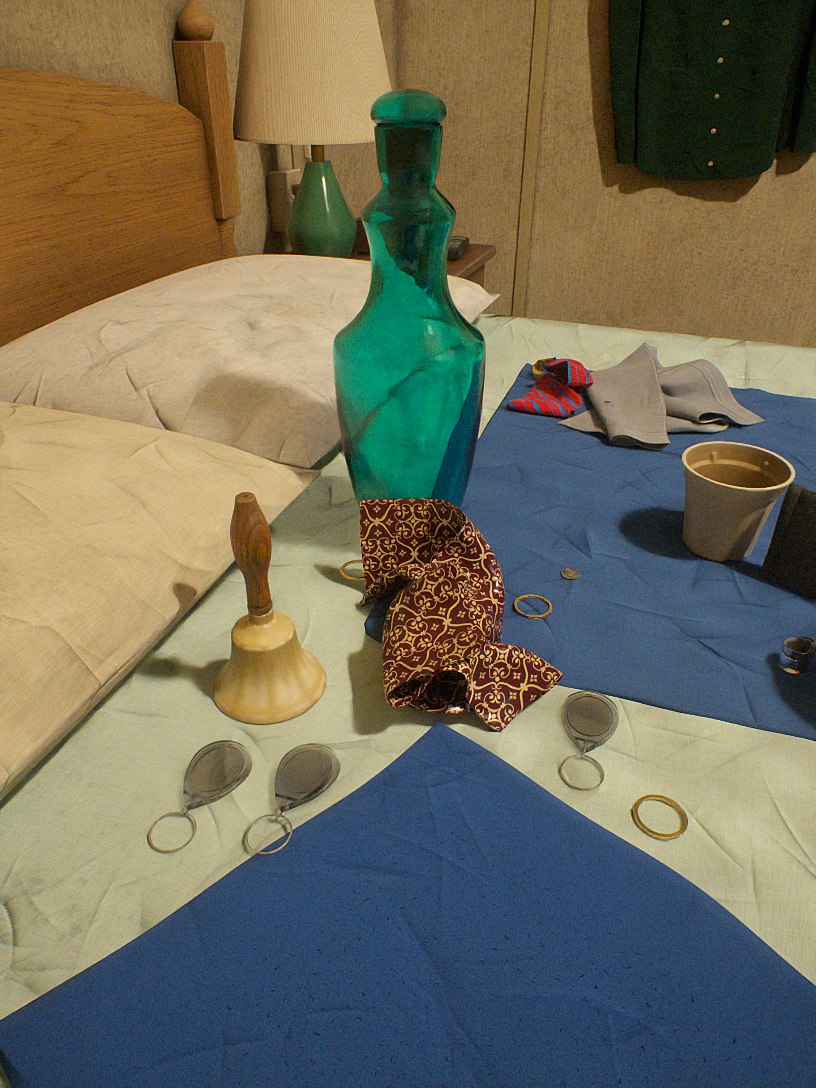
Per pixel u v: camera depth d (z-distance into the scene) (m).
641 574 0.691
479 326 1.260
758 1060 0.355
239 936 0.404
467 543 0.599
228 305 0.923
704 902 0.420
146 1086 0.345
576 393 1.051
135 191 1.148
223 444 0.683
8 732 0.417
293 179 1.561
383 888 0.429
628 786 0.493
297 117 1.250
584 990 0.382
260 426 0.744
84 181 1.054
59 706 0.444
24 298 0.999
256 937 0.404
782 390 1.065
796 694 0.561
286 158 1.596
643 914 0.415
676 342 1.179
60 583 0.479
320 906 0.419
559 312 2.175
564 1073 0.351
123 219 1.136
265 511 0.634
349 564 0.706
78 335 0.872
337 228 1.419
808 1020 0.369
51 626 0.455
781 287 1.947
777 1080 0.348
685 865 0.445
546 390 1.063
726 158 1.801
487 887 0.429
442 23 1.921
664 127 1.837
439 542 0.644
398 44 1.979
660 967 0.391
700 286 2.012
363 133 1.282
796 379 1.084
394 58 1.981
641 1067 0.353
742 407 1.008
